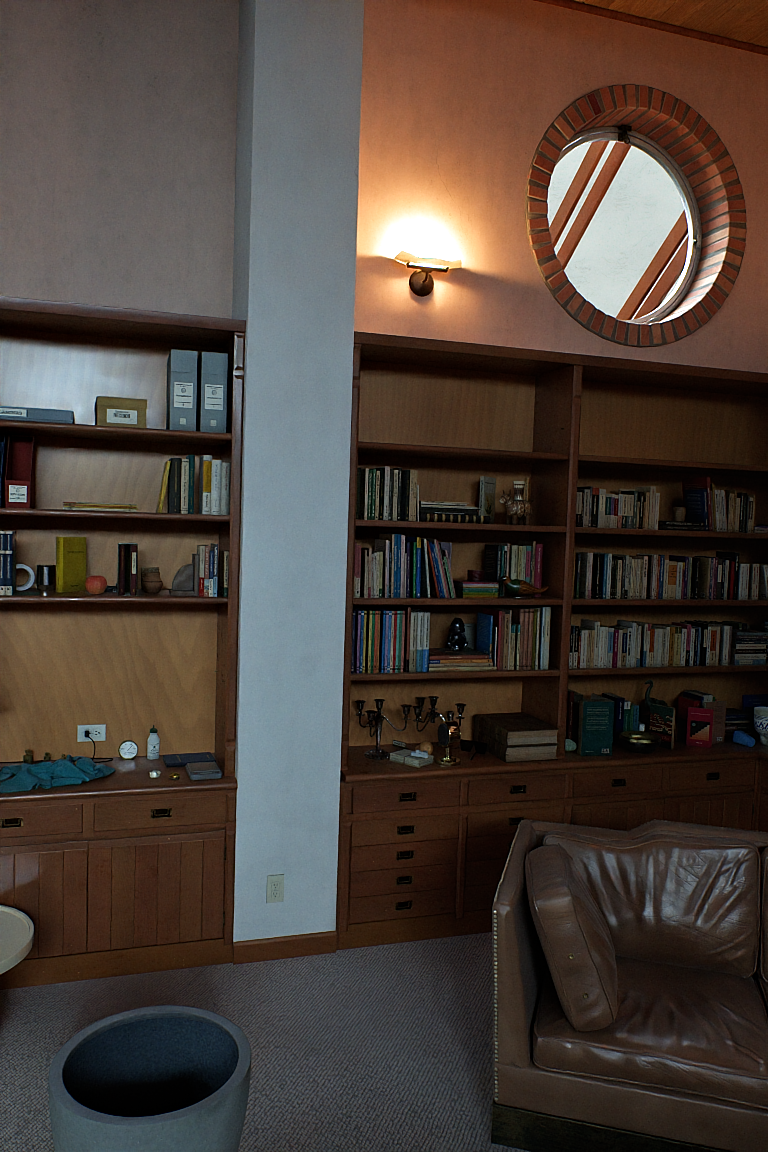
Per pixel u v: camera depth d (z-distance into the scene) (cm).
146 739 389.8
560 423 410.4
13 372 363.3
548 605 419.1
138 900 349.7
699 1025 259.9
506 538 435.8
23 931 310.7
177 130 376.9
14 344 362.7
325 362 357.4
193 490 354.3
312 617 363.0
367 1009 331.5
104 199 370.1
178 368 355.4
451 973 360.2
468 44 413.4
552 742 405.2
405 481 381.4
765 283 472.5
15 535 347.3
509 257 427.0
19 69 356.9
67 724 379.3
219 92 381.1
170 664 390.7
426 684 428.3
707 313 461.0
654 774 419.0
